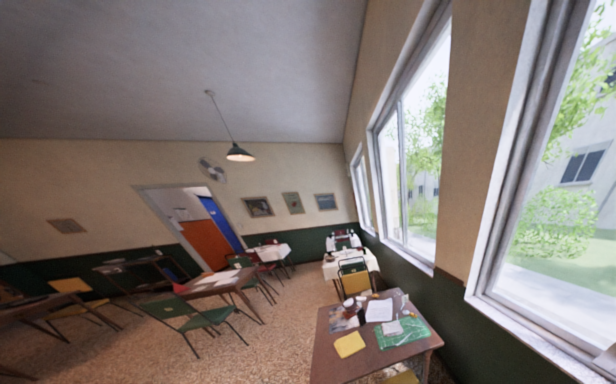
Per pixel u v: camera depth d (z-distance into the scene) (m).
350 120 2.537
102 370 1.865
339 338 1.009
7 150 2.455
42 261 3.096
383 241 2.611
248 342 2.081
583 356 0.585
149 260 3.298
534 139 0.580
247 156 2.326
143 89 1.764
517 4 0.448
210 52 1.431
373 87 1.448
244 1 1.108
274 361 1.786
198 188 4.791
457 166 0.789
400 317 1.143
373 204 2.542
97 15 1.113
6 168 2.522
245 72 1.665
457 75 0.668
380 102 1.436
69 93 1.730
